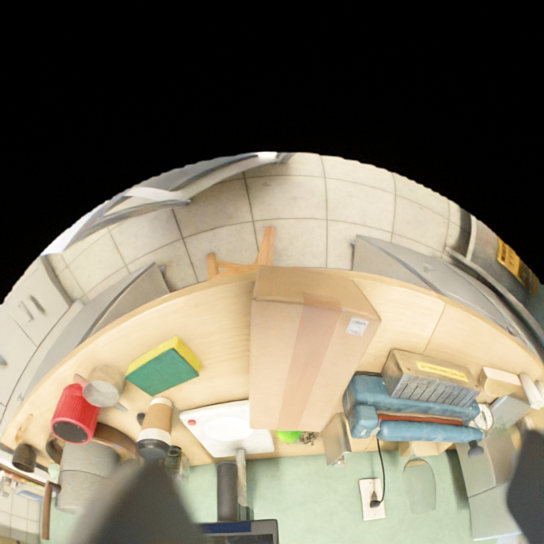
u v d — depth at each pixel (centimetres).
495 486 37.4
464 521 59.1
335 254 54.9
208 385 34.9
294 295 12.5
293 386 22.4
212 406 39.3
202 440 49.6
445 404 30.9
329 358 18.4
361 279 16.1
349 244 47.5
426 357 25.9
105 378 23.4
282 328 15.0
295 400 24.9
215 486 69.2
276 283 13.0
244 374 33.4
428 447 58.3
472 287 27.5
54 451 38.7
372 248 35.5
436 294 15.8
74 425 25.1
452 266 34.1
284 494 66.9
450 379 24.8
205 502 68.1
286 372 20.4
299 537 63.4
